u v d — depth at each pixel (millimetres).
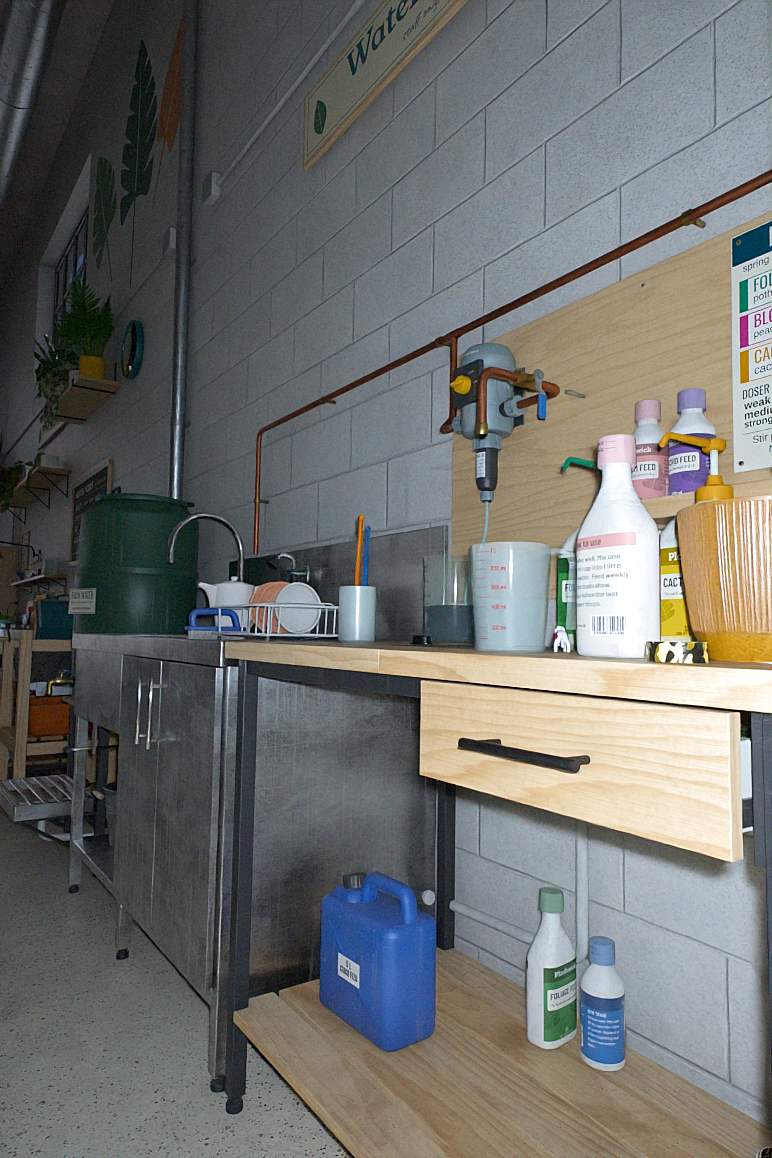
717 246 1304
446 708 936
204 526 3344
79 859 2633
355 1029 1388
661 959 1339
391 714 1788
